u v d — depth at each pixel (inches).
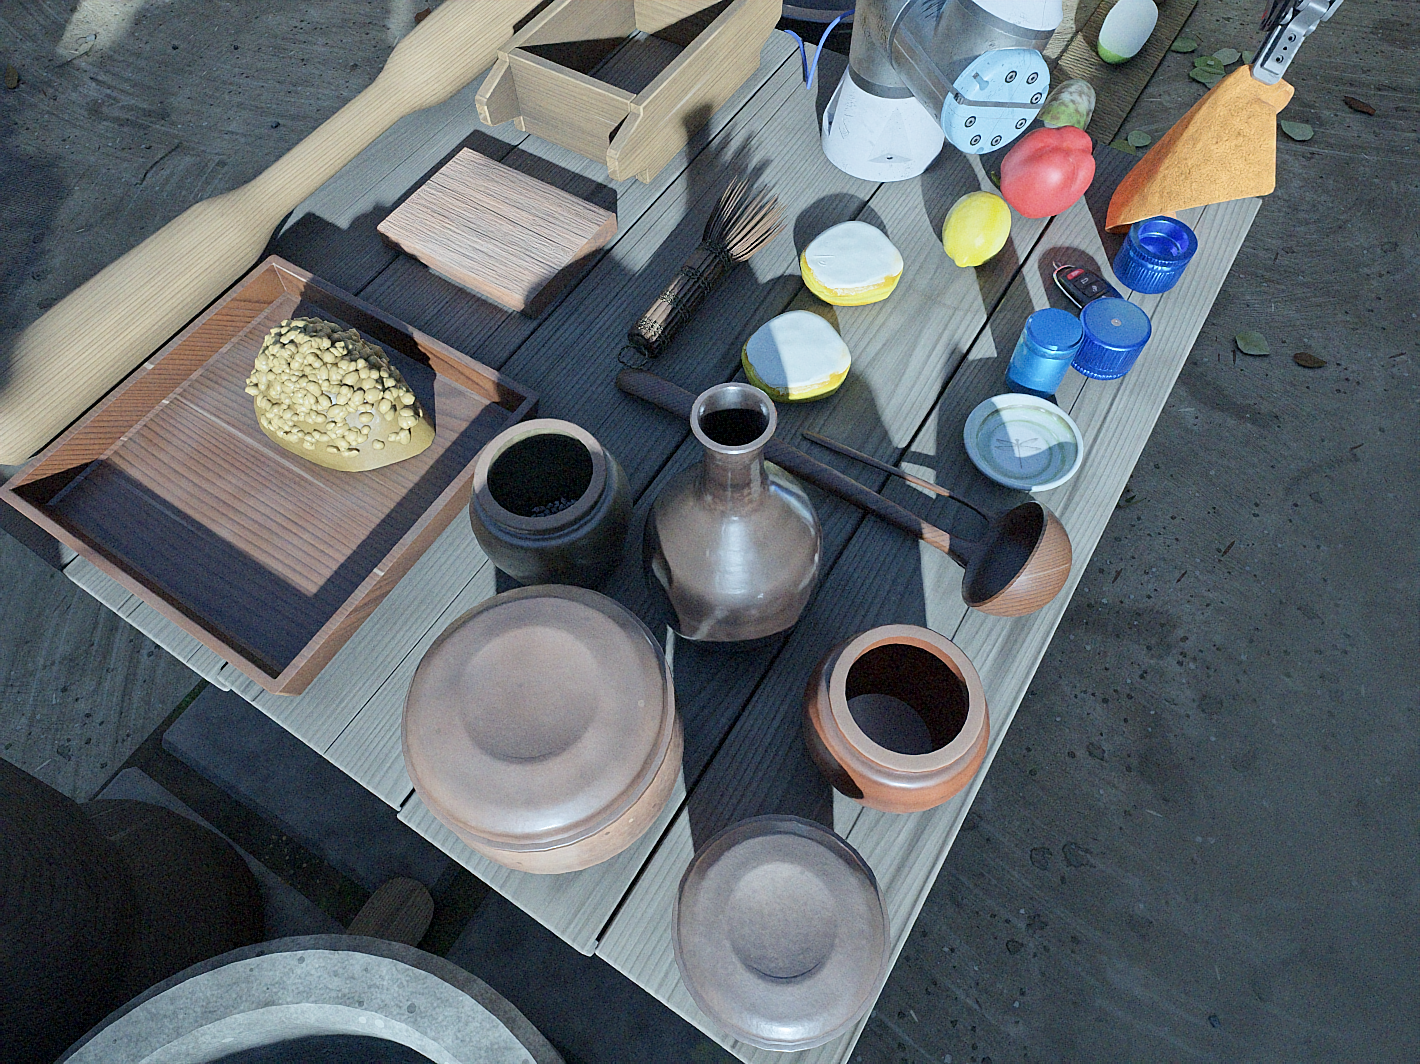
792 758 24.93
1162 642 51.09
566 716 18.42
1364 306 62.65
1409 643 50.65
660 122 34.88
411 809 24.56
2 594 54.66
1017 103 28.84
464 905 41.37
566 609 19.66
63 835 29.34
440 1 83.53
